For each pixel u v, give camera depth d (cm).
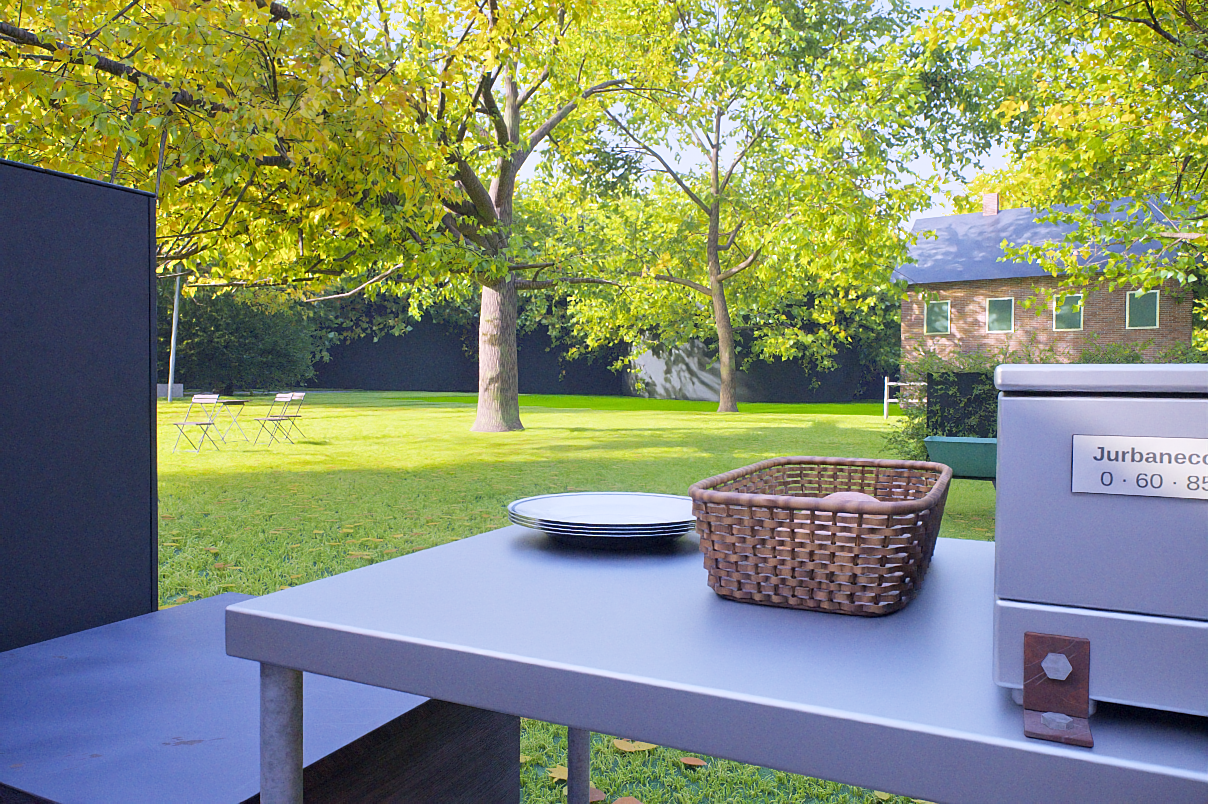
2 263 117.7
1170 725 42.8
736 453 1235.3
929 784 42.4
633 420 2220.5
